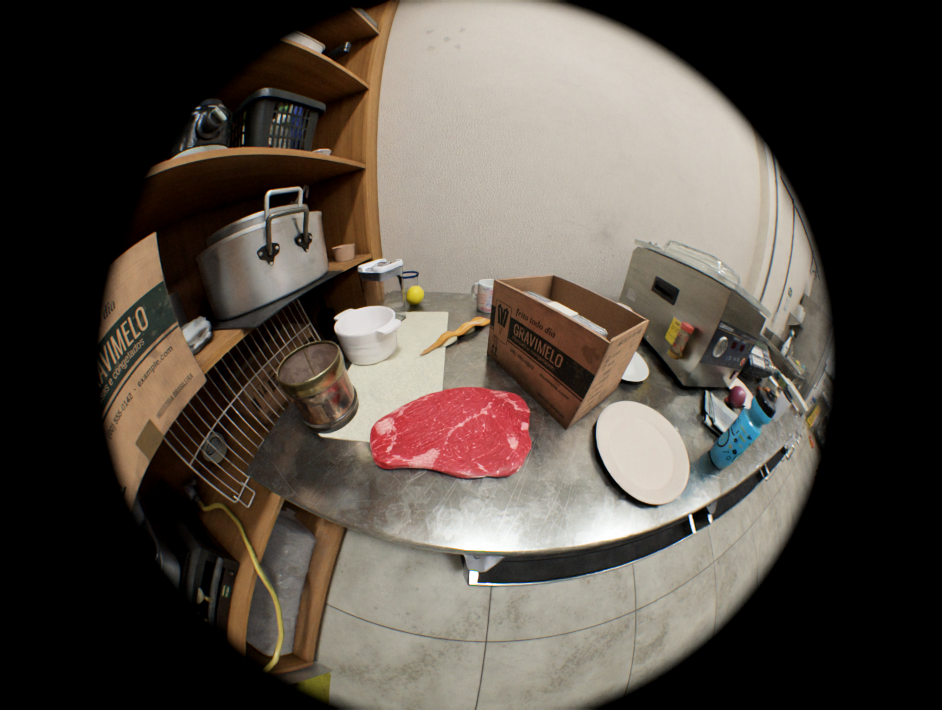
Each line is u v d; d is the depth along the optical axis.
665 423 0.325
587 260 0.803
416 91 0.407
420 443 0.304
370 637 0.296
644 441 0.312
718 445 0.229
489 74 0.342
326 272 0.514
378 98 0.406
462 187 0.687
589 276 0.845
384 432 0.314
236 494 0.309
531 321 0.357
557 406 0.354
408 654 0.261
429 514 0.237
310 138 0.296
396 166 0.635
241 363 0.514
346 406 0.330
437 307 0.738
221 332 0.277
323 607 0.345
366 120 0.432
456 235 0.812
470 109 0.469
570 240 0.765
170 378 0.096
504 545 0.205
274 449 0.274
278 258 0.334
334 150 0.500
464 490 0.267
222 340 0.251
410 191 0.704
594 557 0.222
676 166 0.404
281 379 0.272
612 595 0.405
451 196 0.713
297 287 0.407
